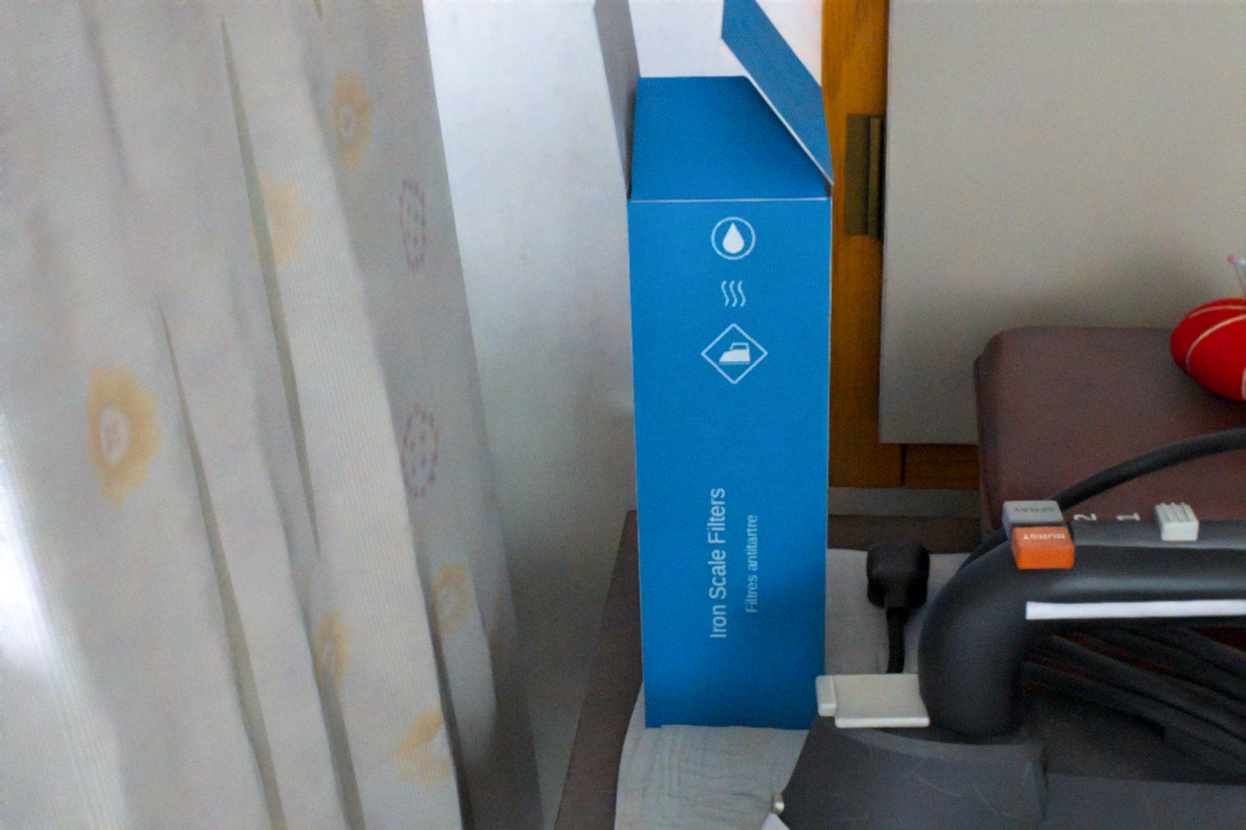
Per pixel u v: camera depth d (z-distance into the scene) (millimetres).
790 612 725
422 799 755
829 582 856
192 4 575
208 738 558
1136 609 559
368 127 750
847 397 983
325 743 655
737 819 695
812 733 601
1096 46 870
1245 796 569
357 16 733
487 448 958
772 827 614
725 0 684
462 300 918
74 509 469
